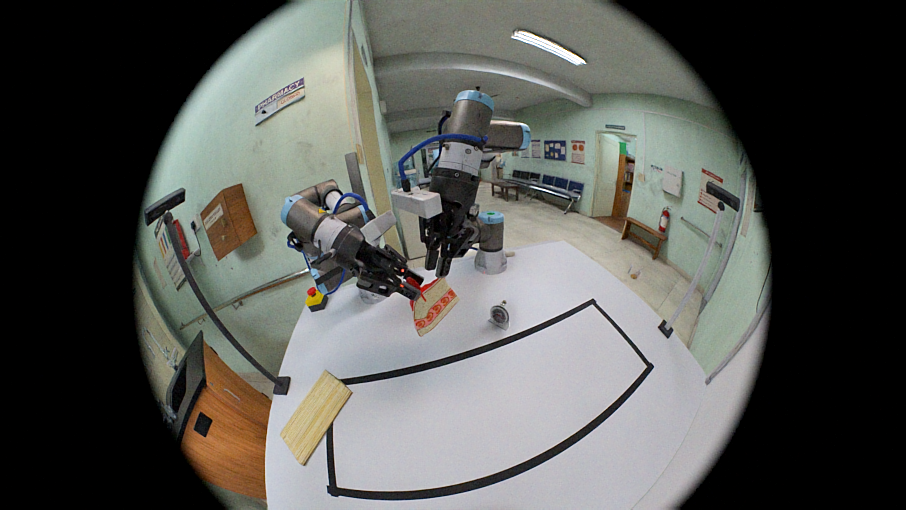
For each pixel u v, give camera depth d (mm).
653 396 196
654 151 1274
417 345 449
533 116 3762
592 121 2218
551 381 326
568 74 1371
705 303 860
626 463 115
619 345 343
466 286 622
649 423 153
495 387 340
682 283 1321
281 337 844
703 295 952
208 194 253
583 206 3579
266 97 200
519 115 4277
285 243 597
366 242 282
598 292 515
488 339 443
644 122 1124
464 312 527
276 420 234
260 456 241
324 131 425
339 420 280
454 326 489
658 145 1127
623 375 277
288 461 158
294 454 175
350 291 665
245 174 348
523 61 1353
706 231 776
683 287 1258
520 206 4228
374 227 233
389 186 2085
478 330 470
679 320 943
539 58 1159
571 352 370
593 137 2438
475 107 184
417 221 2188
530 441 234
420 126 6311
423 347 443
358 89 890
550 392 306
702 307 856
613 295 490
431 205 203
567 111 2650
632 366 283
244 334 721
